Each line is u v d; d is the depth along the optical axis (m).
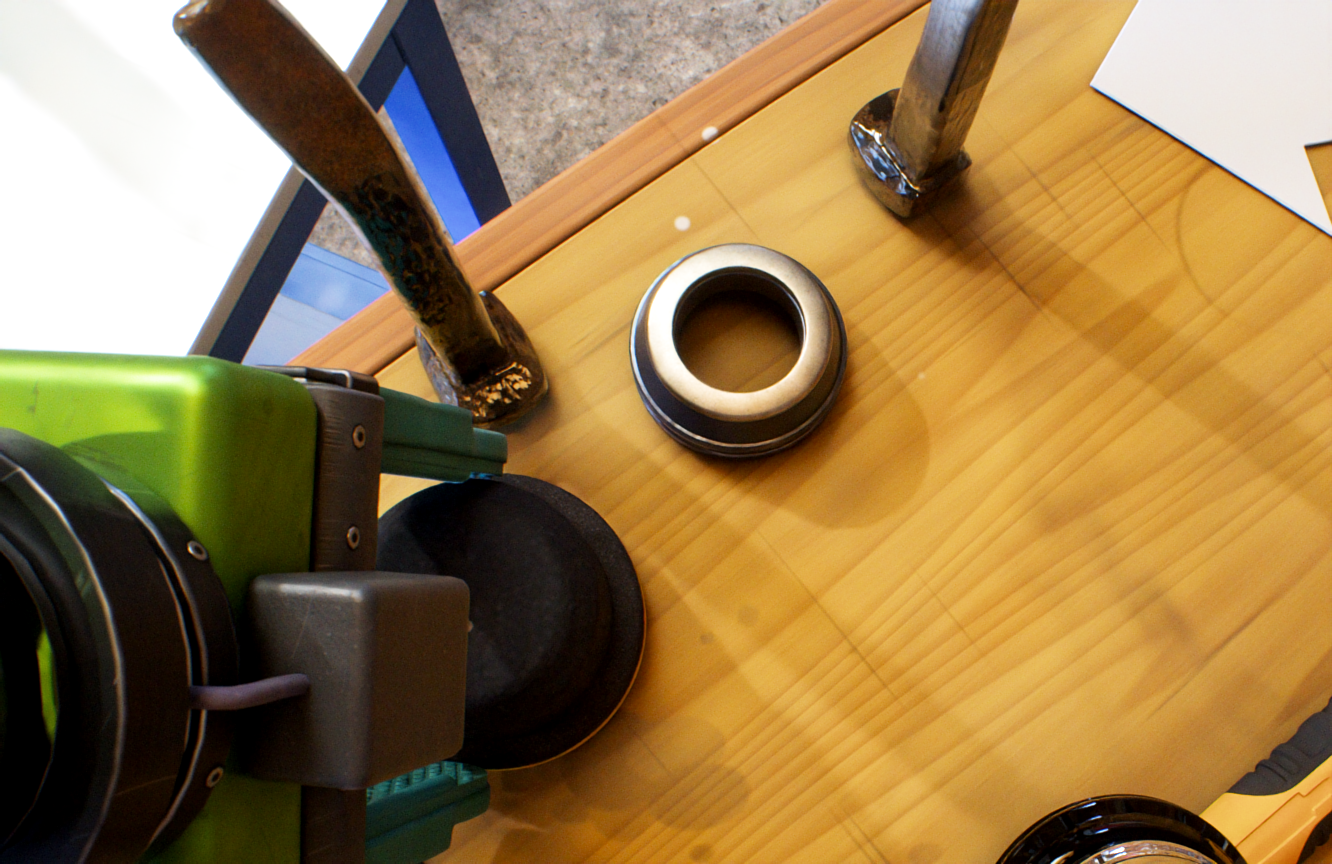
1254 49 0.389
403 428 0.233
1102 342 0.367
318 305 1.042
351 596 0.170
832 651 0.339
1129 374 0.367
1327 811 0.327
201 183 0.501
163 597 0.143
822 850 0.332
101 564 0.134
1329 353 0.382
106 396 0.161
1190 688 0.358
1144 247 0.374
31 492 0.133
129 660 0.135
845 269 0.355
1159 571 0.361
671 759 0.327
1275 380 0.377
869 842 0.335
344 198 0.211
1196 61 0.384
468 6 1.255
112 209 0.492
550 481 0.331
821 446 0.346
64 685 0.136
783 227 0.353
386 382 0.325
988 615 0.349
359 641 0.170
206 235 0.499
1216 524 0.366
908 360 0.355
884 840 0.335
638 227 0.344
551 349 0.335
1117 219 0.374
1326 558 0.372
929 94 0.302
